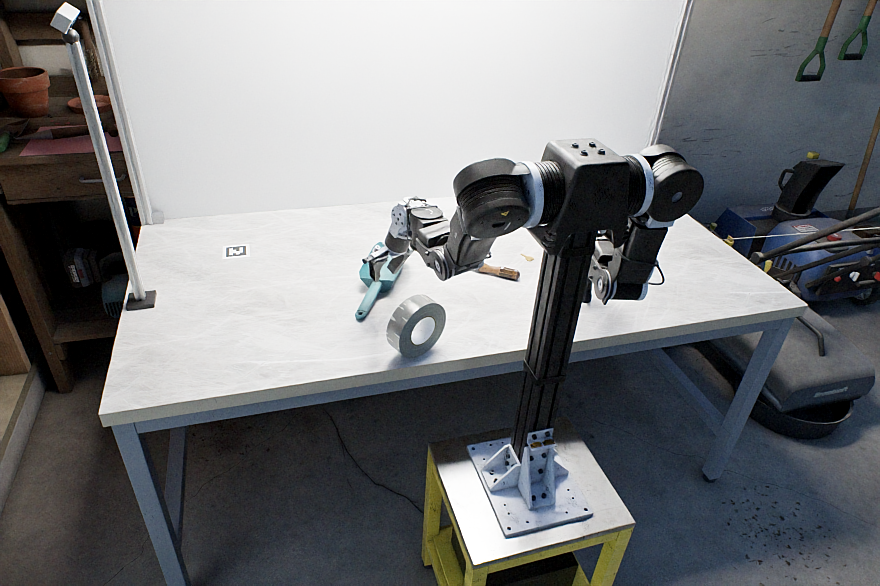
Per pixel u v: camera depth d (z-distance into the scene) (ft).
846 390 6.904
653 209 3.226
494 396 7.348
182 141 5.452
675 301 5.081
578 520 4.169
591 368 7.874
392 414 7.013
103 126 5.994
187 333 4.398
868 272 8.662
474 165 2.944
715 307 5.037
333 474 6.267
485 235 3.093
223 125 5.477
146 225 5.679
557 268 3.336
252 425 6.763
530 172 2.975
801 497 6.336
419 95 5.839
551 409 4.020
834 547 5.862
